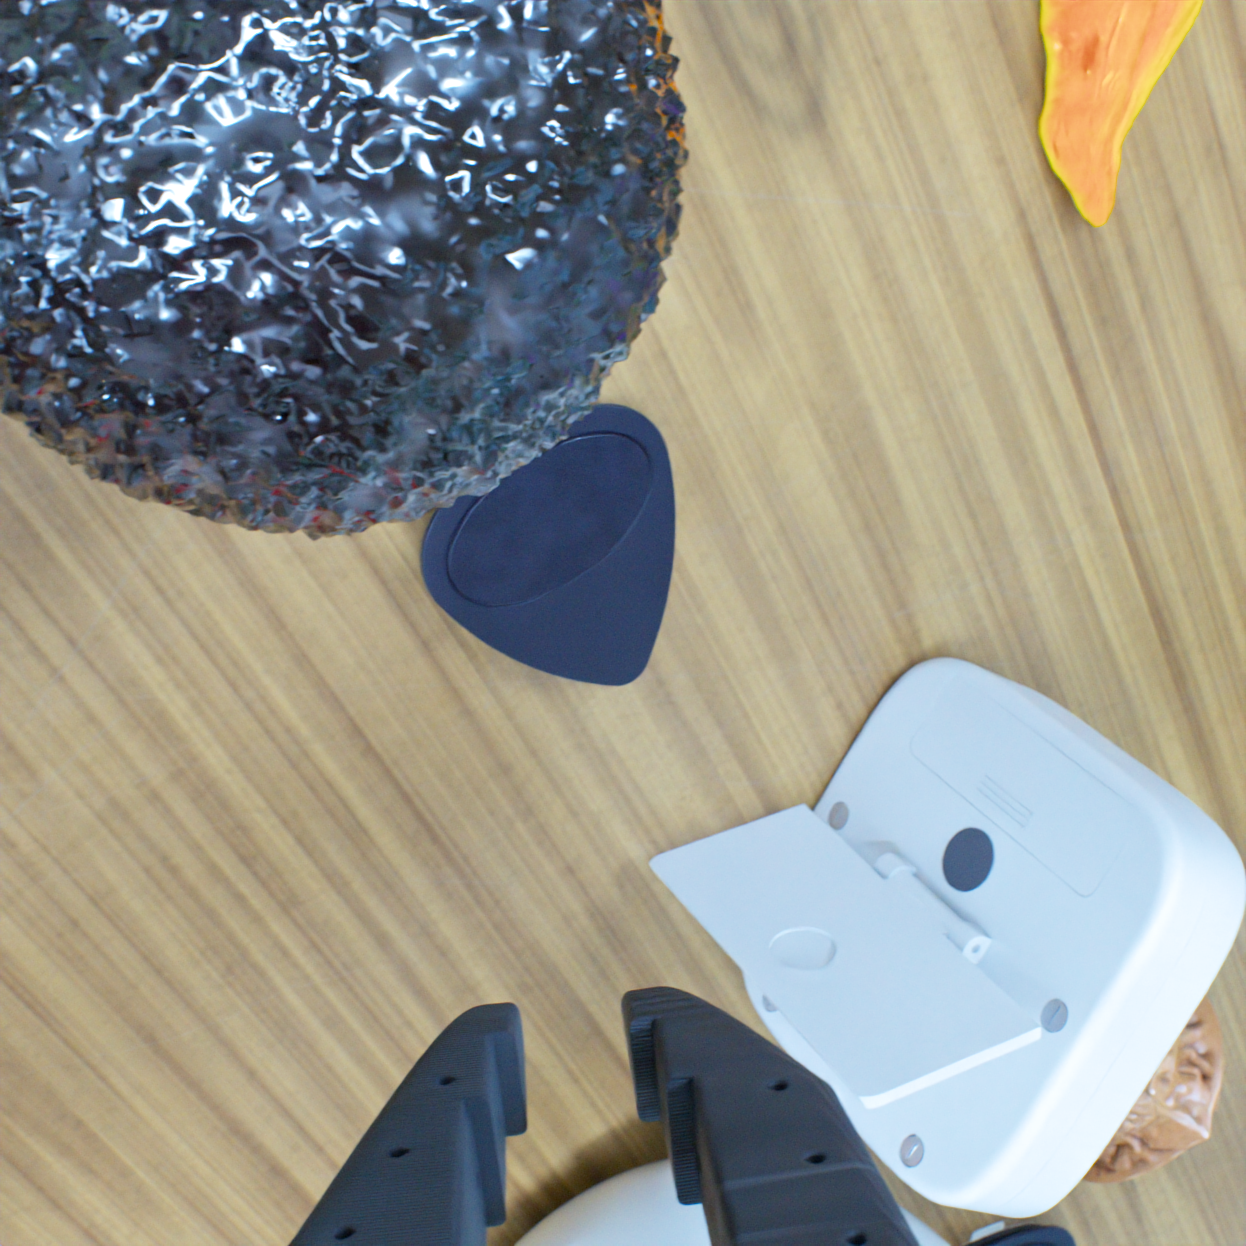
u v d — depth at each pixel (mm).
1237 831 394
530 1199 348
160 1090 300
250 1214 320
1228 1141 442
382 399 159
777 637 316
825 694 327
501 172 157
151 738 273
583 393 175
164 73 146
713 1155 158
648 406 286
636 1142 354
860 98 279
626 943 331
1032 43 288
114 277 150
